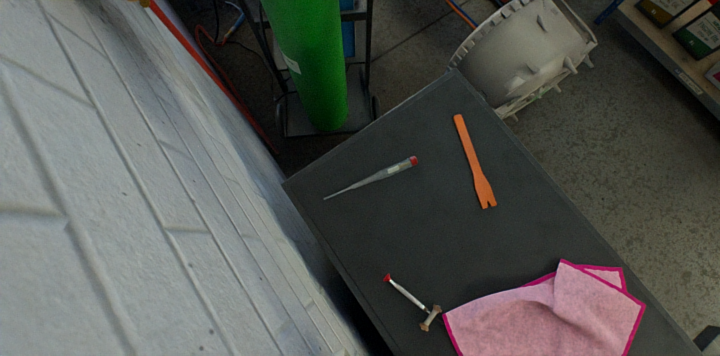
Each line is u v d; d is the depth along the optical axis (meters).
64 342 0.114
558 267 0.562
